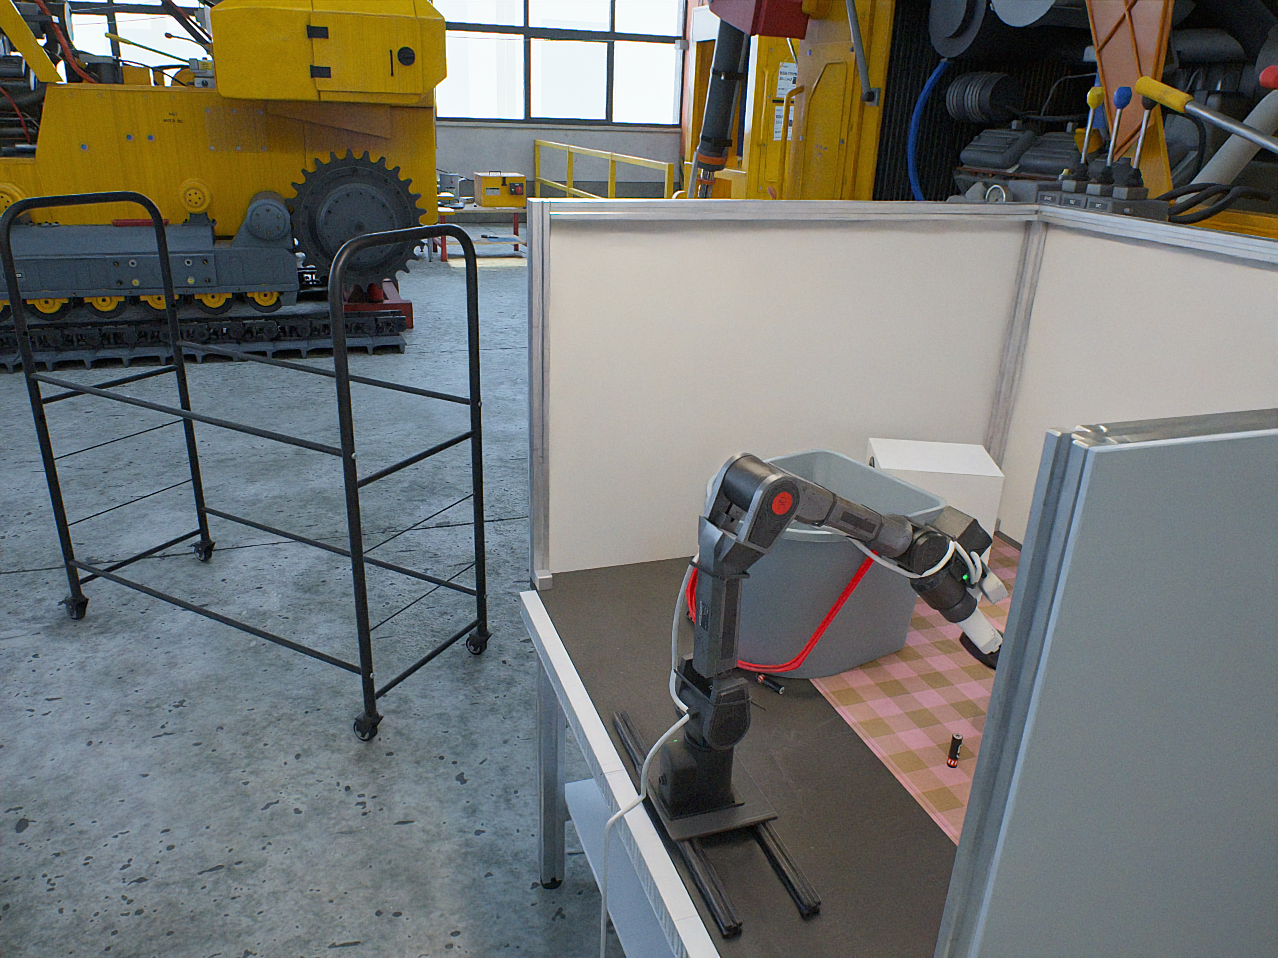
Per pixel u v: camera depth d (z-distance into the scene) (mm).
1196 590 509
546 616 1630
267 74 5314
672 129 13134
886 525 1138
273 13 5215
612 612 1646
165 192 5887
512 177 9730
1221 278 1479
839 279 1745
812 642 1400
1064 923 587
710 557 1041
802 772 1264
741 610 1461
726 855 1118
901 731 1354
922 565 1179
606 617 1629
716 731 1096
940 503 1478
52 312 5434
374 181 5845
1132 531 474
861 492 1627
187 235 5558
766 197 7213
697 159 4192
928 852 1133
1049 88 3748
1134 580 489
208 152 5887
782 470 1054
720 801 1158
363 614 2268
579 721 1358
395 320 6177
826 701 1419
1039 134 3254
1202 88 2778
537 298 1540
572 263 1568
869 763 1286
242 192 6034
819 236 1699
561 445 1683
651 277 1623
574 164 12894
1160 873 603
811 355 1785
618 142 12985
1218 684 548
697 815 1142
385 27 5413
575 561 1780
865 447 1906
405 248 6090
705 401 1746
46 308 5414
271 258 5727
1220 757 577
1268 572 524
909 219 1714
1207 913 643
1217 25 3019
